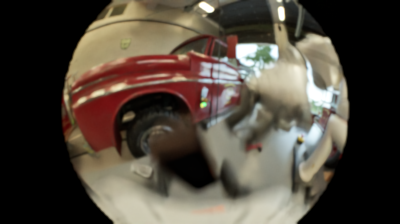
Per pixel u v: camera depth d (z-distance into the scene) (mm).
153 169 254
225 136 515
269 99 93
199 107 1046
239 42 4509
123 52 1753
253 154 358
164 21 1817
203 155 54
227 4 1685
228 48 902
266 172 238
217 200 165
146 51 2593
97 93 216
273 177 200
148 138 738
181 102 1085
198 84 902
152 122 675
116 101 362
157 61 534
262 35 3069
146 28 1899
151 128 695
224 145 439
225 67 1222
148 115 637
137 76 464
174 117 848
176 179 56
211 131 565
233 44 829
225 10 2280
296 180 103
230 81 1380
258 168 271
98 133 246
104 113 291
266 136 64
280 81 69
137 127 568
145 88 520
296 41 1448
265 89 85
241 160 333
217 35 5206
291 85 55
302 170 118
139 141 611
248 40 3971
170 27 2713
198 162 55
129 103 988
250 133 62
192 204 148
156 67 551
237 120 98
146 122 629
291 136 435
